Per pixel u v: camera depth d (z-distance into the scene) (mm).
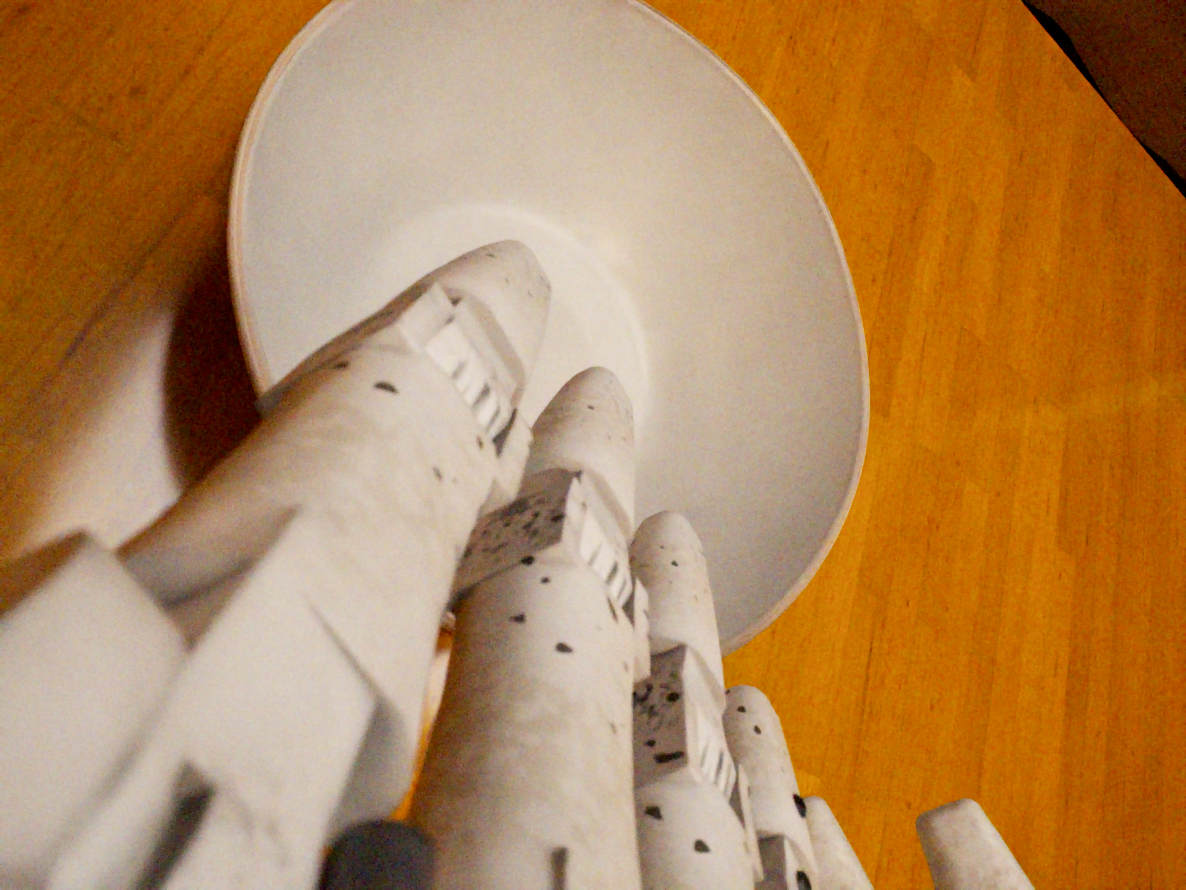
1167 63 459
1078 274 426
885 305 329
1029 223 408
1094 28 465
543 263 231
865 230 332
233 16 204
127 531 171
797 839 81
